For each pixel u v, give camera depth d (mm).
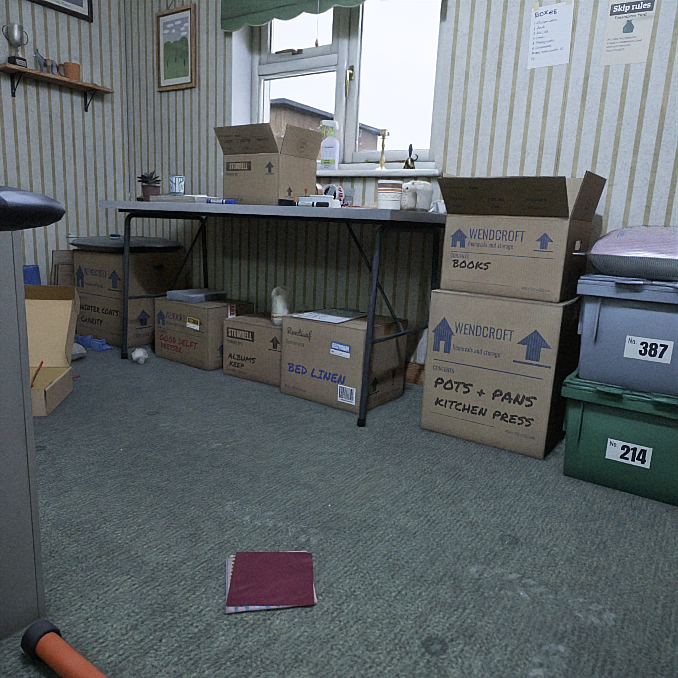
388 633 985
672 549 1294
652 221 1939
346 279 2694
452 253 1874
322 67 2775
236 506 1393
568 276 1733
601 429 1572
